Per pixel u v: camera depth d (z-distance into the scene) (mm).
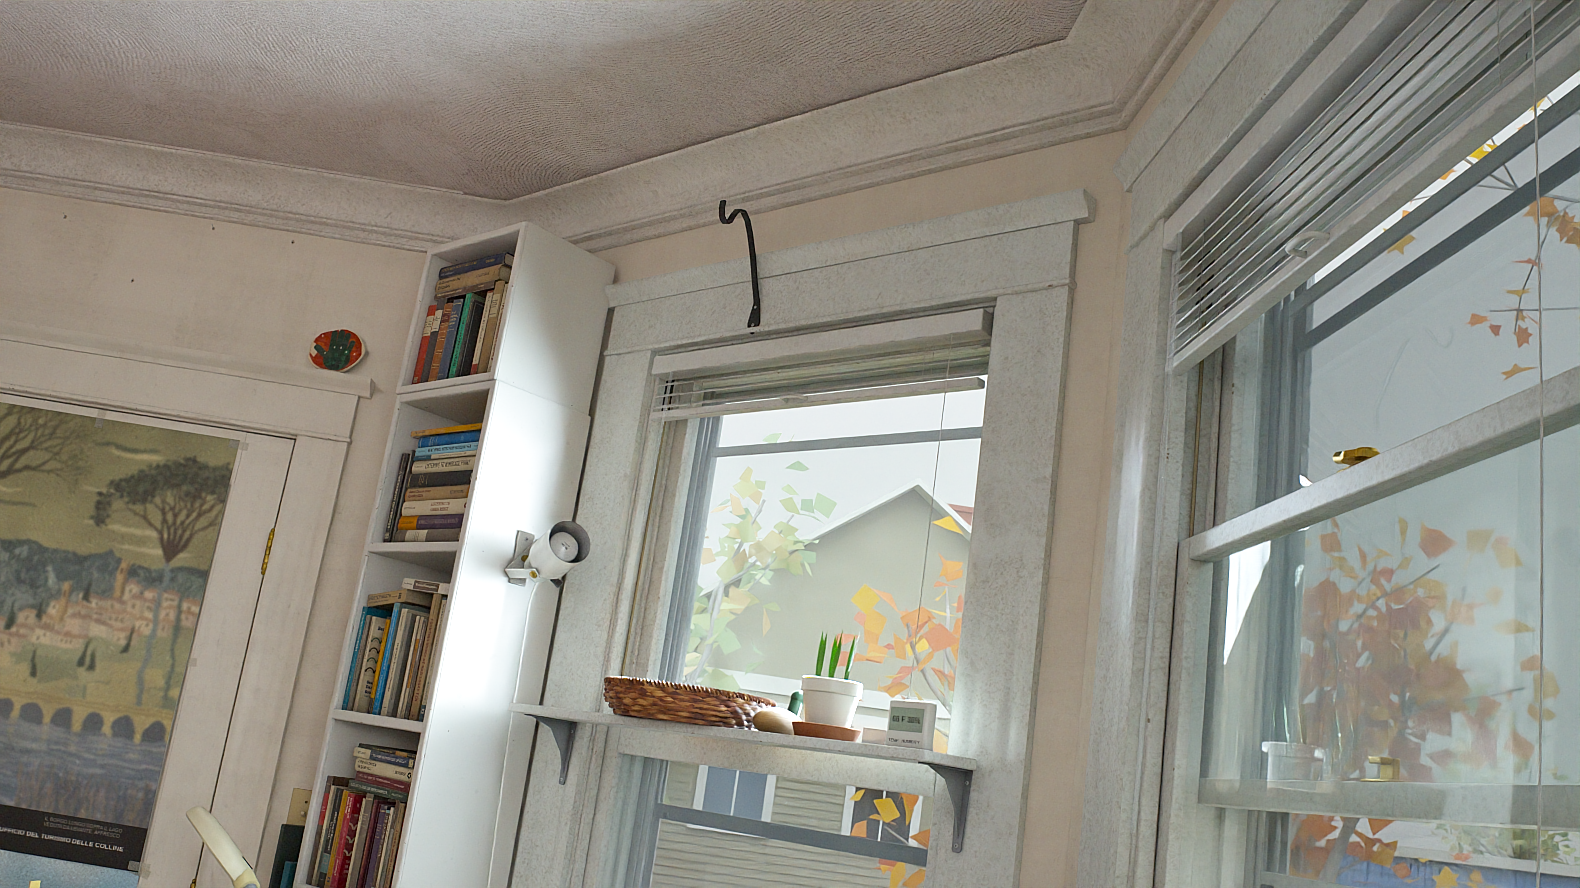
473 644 2523
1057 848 1858
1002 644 1995
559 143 2746
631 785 2601
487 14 2286
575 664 2613
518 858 2556
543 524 2673
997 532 2056
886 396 2305
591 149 2754
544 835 2533
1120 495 1821
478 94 2581
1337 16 1316
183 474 2963
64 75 2726
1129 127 2114
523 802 2622
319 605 2925
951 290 2251
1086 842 1715
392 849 2430
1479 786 999
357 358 3039
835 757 2195
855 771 2160
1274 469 1714
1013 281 2170
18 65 2705
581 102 2558
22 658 2828
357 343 3059
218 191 3098
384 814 2474
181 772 2812
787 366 2596
